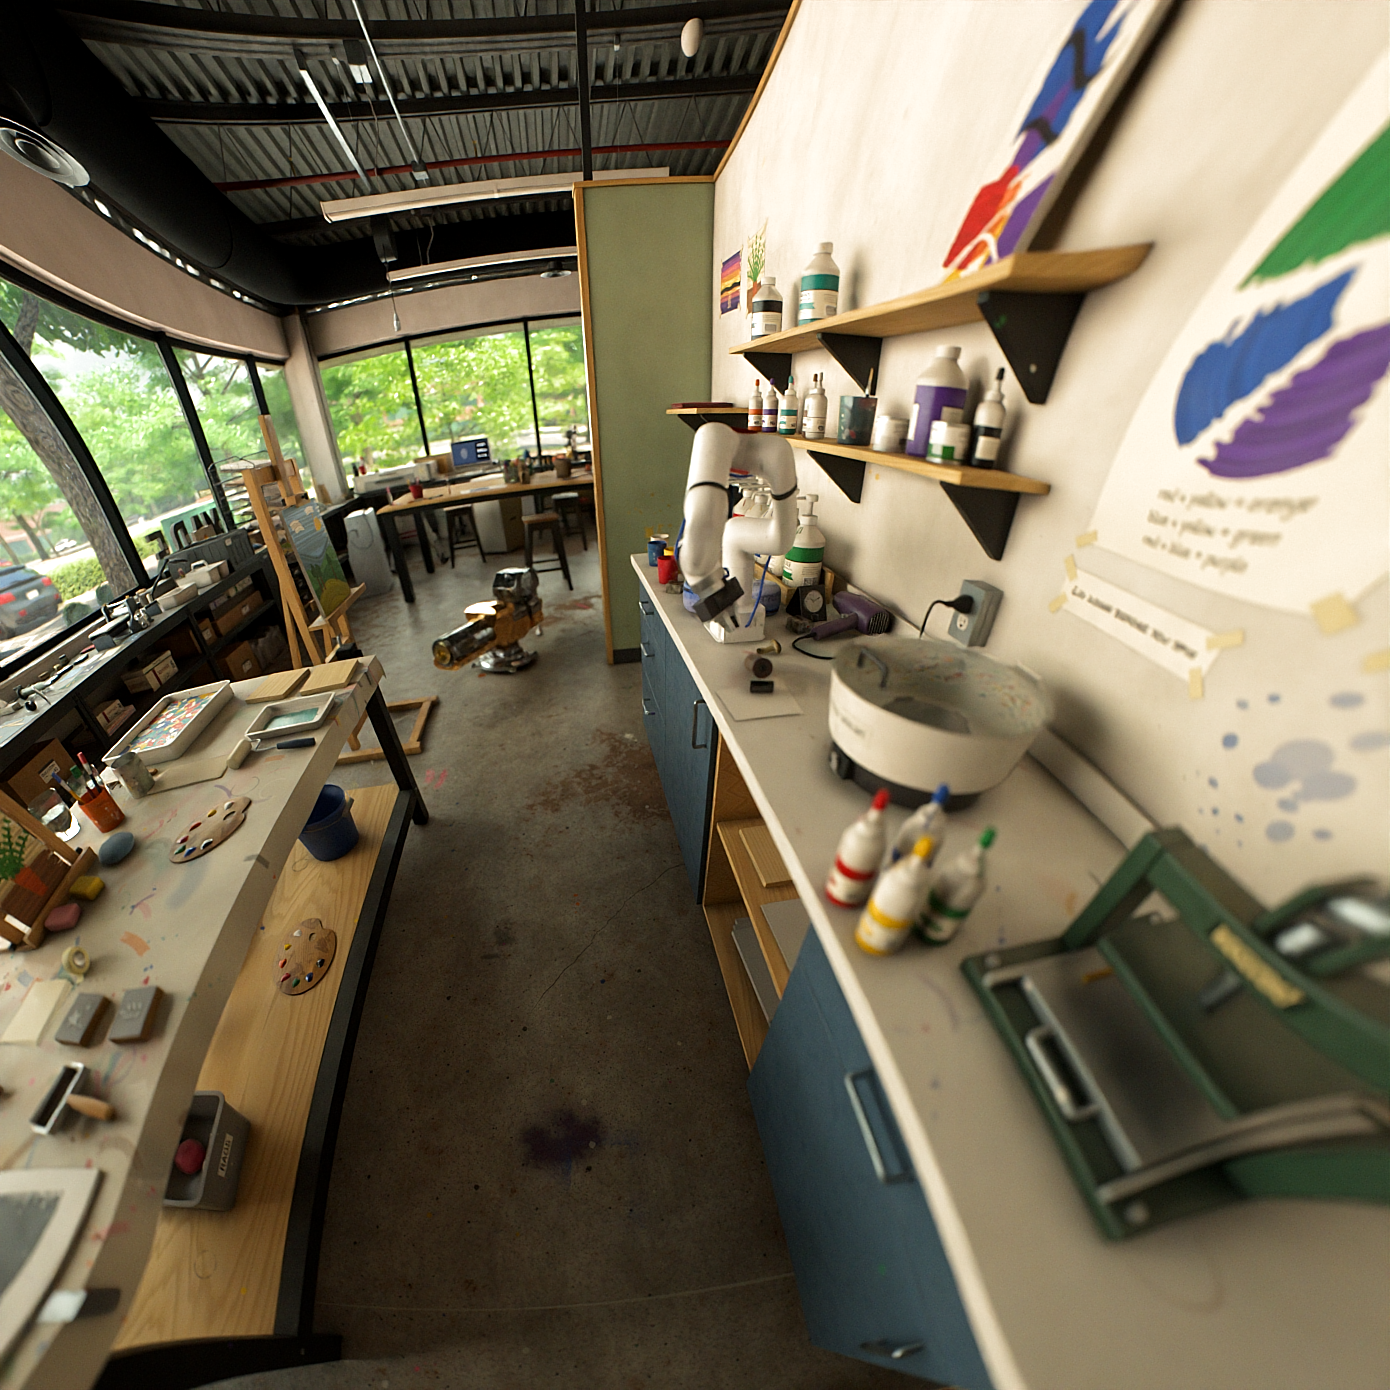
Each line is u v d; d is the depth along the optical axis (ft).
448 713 9.622
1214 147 1.434
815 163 3.294
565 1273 3.354
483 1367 2.867
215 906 2.905
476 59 8.655
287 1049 4.106
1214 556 1.518
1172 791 1.882
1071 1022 1.434
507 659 10.611
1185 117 1.491
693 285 6.067
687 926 5.645
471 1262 3.419
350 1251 3.446
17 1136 1.788
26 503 61.129
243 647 11.492
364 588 8.205
